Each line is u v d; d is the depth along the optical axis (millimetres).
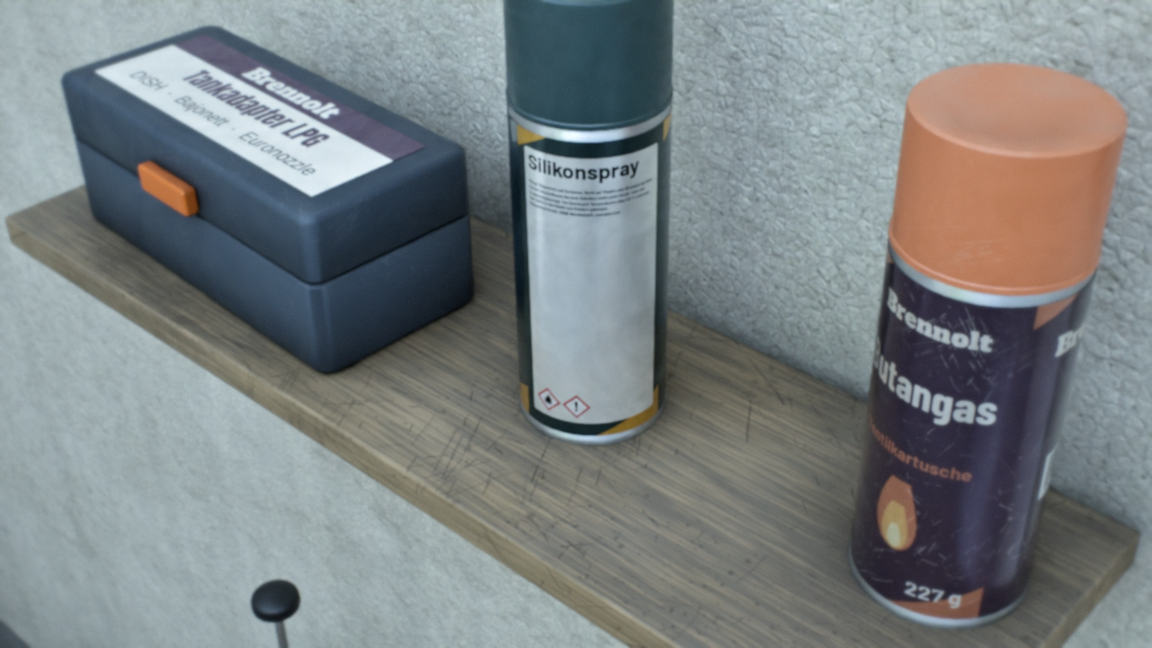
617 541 578
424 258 682
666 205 586
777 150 638
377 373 673
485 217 804
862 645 531
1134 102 516
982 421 483
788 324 679
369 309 669
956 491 502
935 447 495
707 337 693
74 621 1659
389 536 1046
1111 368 569
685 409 647
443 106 787
